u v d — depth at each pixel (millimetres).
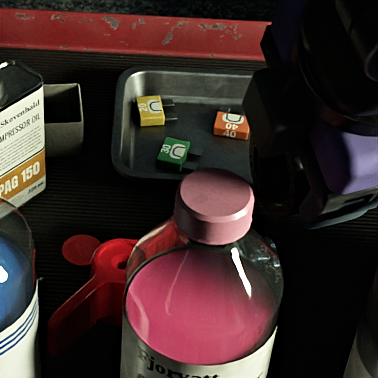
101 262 746
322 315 781
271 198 608
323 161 503
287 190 613
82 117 866
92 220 838
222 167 879
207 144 897
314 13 469
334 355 757
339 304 789
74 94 901
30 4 2492
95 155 888
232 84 925
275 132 499
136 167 876
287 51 515
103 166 880
